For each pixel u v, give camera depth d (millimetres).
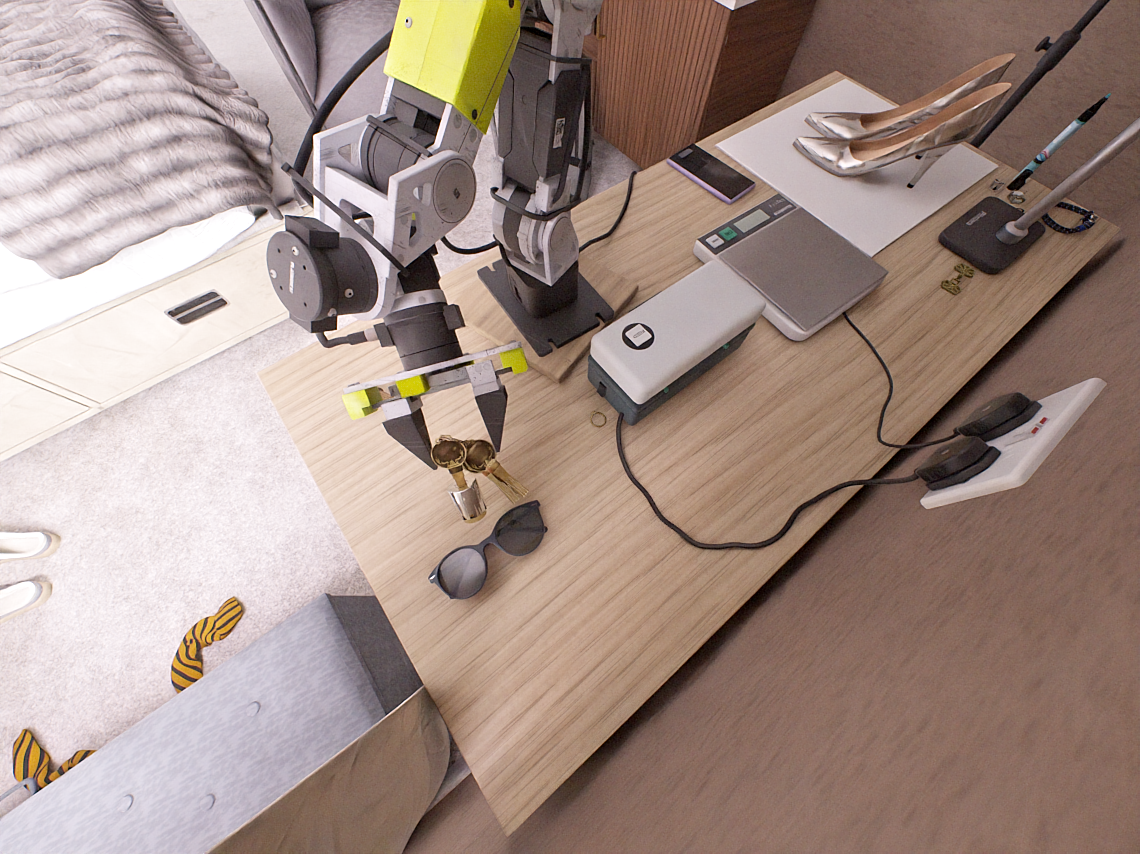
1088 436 273
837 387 533
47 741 963
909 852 140
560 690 389
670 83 1318
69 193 814
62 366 1112
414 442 353
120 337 1147
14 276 863
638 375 421
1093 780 121
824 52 1301
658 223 653
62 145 787
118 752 605
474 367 344
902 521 371
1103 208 1030
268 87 2077
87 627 1063
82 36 870
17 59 834
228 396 1348
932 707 182
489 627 410
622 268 612
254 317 1345
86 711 988
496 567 434
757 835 191
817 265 579
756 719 271
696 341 440
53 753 954
